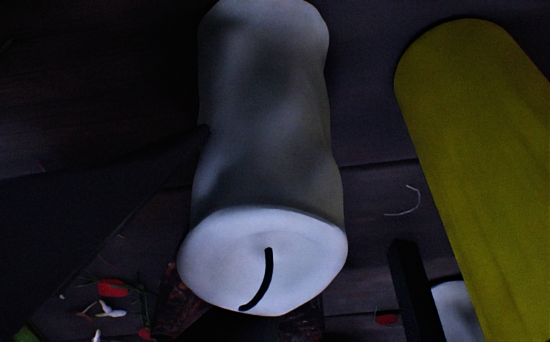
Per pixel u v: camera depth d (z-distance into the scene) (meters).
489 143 0.144
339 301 0.332
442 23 0.199
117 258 0.299
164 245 0.293
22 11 0.198
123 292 0.318
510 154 0.137
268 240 0.129
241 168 0.127
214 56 0.175
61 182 0.085
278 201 0.115
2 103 0.227
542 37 0.208
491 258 0.125
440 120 0.166
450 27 0.194
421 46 0.197
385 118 0.234
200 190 0.129
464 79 0.168
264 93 0.150
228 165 0.129
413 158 0.257
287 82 0.155
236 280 0.135
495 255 0.124
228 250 0.128
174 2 0.197
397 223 0.281
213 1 0.196
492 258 0.125
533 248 0.116
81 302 0.328
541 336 0.105
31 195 0.079
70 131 0.237
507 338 0.114
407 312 0.260
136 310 0.335
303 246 0.130
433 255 0.301
